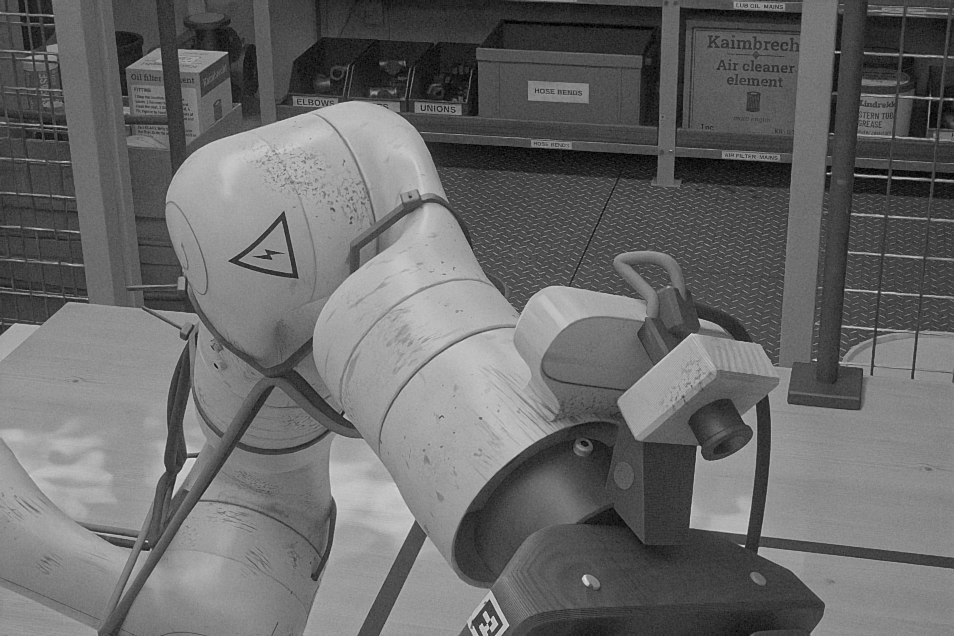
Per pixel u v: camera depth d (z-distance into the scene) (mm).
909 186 4041
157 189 2610
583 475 528
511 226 3843
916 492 1282
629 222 3855
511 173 4168
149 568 697
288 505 886
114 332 1567
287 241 614
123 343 1545
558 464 531
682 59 4378
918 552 1206
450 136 4142
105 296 2312
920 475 1305
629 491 516
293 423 723
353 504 1279
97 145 2221
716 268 3603
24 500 848
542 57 4071
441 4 4484
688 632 514
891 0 3767
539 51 4068
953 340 2448
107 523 1259
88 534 855
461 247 604
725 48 3931
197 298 663
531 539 492
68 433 1389
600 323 507
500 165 4223
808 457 1334
